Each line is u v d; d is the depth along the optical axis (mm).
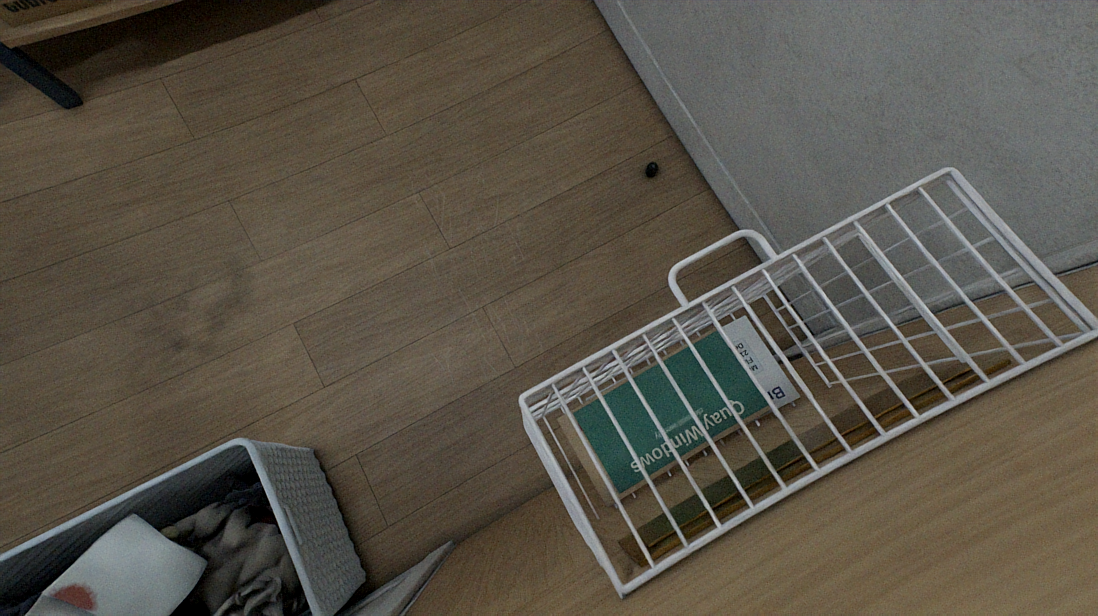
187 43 1583
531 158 1540
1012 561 193
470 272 1457
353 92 1570
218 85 1559
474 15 1638
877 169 1045
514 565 624
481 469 1338
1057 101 784
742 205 1438
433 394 1378
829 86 1055
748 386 625
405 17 1629
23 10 1335
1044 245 876
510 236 1484
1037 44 775
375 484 1325
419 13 1633
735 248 1491
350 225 1478
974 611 178
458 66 1599
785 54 1111
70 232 1452
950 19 842
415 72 1591
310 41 1600
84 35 1575
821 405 566
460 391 1381
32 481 1318
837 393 586
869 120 1014
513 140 1551
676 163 1547
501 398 1379
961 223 961
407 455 1342
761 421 649
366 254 1461
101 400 1360
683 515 404
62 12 1364
